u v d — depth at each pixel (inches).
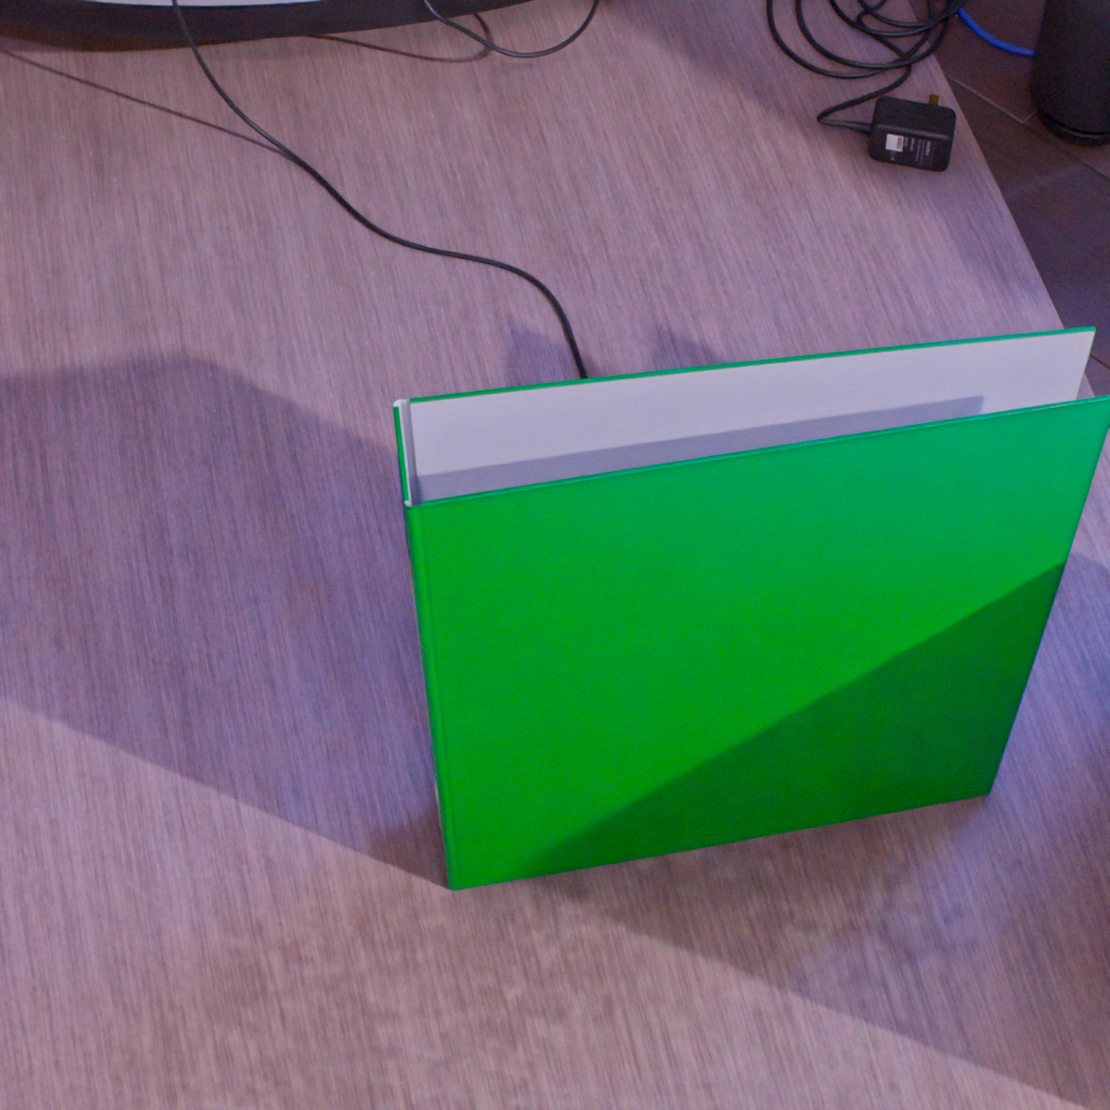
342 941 45.08
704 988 44.45
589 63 58.25
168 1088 43.35
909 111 55.46
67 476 51.33
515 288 54.14
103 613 49.33
